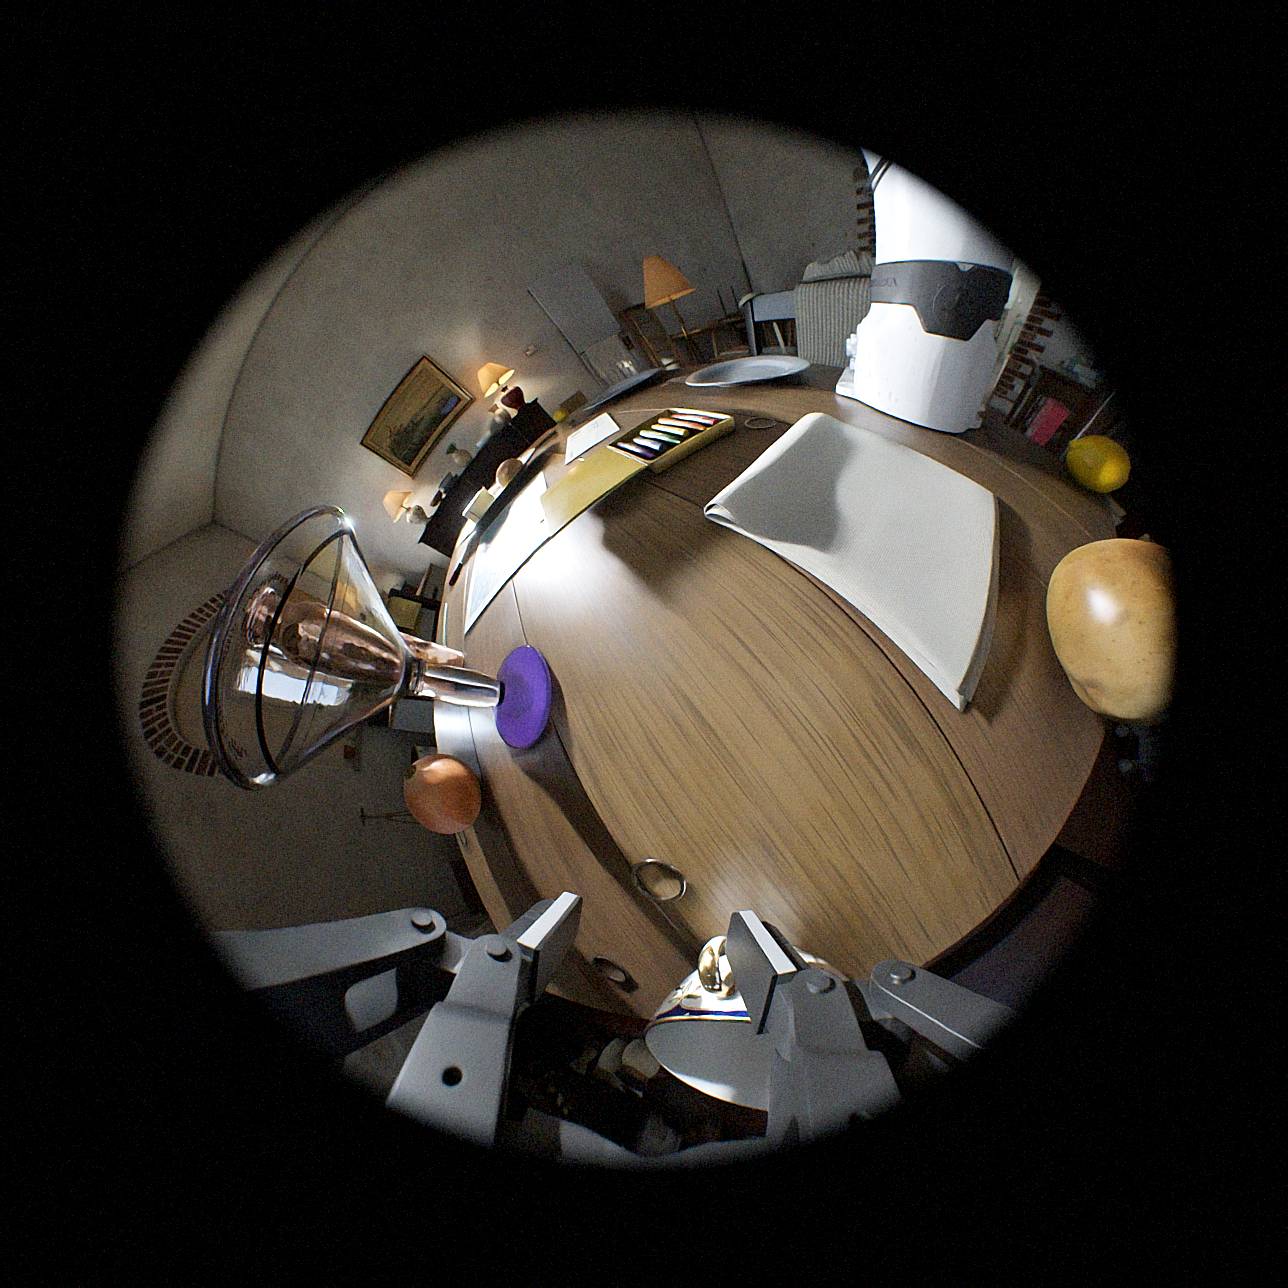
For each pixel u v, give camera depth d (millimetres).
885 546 70
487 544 346
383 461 942
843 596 82
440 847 941
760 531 107
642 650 125
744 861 65
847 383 93
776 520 104
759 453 130
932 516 53
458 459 1390
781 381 151
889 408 67
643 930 63
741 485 111
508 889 110
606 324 960
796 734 78
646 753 106
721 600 113
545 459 395
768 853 62
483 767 166
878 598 68
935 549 52
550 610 175
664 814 91
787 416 129
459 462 1425
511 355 933
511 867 117
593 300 670
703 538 129
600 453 210
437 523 1589
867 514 78
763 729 85
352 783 642
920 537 58
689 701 105
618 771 109
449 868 851
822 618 86
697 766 93
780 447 110
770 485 108
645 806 96
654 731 108
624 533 163
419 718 743
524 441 1543
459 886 753
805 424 105
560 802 118
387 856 520
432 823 93
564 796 118
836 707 72
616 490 192
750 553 112
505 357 922
